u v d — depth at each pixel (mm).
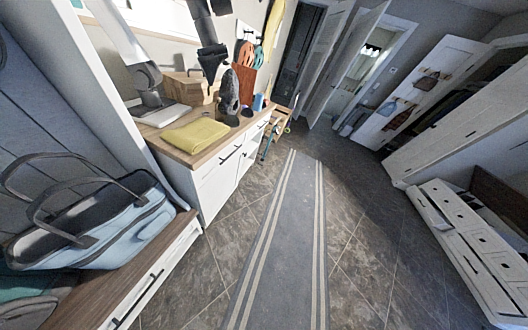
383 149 2919
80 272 343
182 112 492
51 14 150
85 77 211
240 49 876
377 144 2830
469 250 1126
